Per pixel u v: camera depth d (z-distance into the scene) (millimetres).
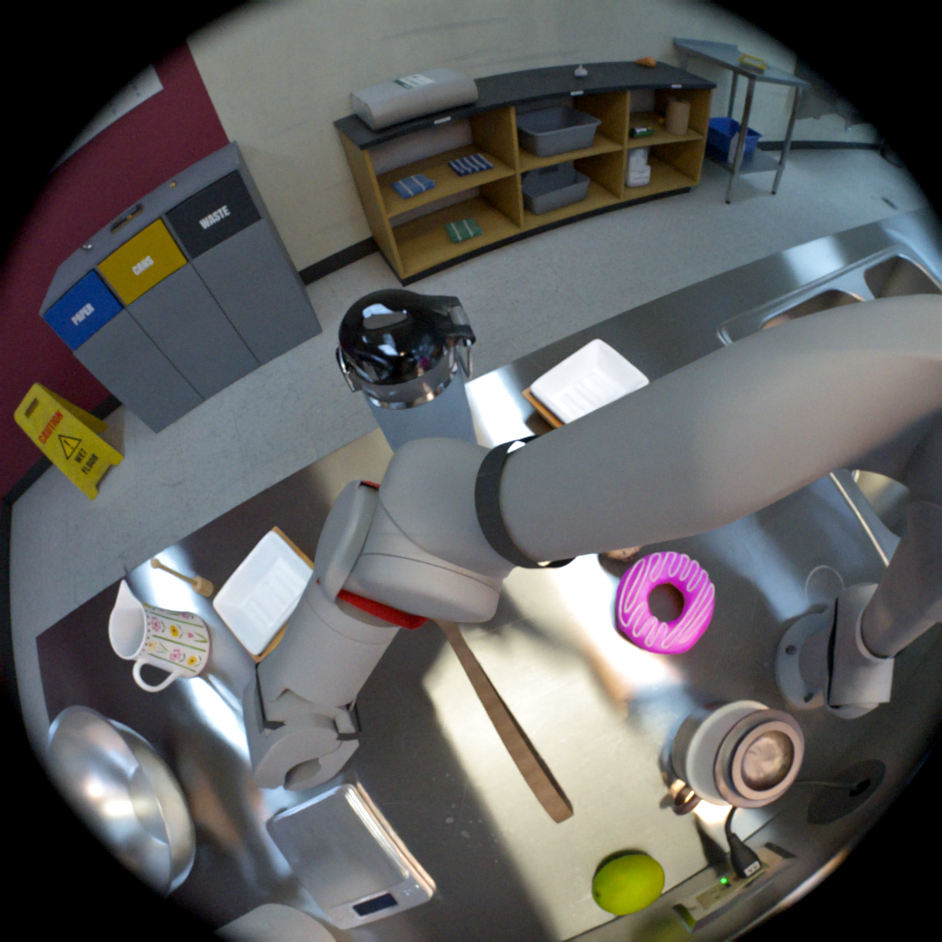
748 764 265
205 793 391
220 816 378
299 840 350
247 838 366
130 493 1717
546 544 138
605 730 399
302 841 350
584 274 1925
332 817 363
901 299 66
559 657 438
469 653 443
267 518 540
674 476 94
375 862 338
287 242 1869
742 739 271
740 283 629
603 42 1515
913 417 70
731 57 1469
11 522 1786
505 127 1509
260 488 1635
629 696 411
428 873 346
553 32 1414
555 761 392
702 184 2247
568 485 120
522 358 598
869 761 270
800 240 1979
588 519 119
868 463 93
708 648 419
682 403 91
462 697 431
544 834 358
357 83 1362
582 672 428
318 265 2062
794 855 228
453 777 395
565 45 1495
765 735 271
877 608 173
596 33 1458
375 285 2040
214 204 1207
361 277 2082
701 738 320
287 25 988
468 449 190
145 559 1562
